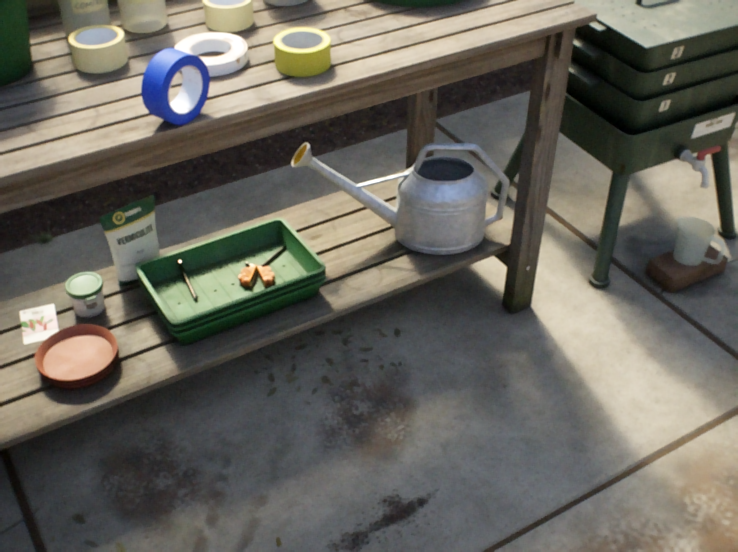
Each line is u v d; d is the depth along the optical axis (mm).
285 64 1647
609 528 1881
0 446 1787
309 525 1880
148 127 1511
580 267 2548
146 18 1768
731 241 2648
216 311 1979
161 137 1503
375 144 3048
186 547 1837
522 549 1840
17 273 2505
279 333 2033
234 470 1988
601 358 2268
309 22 1838
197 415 2110
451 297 2443
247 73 1664
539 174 2125
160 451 2027
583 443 2056
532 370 2233
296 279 2044
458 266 2236
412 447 2042
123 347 1994
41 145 1464
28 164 1420
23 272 2509
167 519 1888
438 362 2252
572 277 2513
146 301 2113
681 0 2320
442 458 2019
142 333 2029
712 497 1940
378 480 1971
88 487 1949
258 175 2895
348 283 2170
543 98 1987
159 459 2010
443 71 1804
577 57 2373
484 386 2190
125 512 1898
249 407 2131
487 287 2477
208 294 2081
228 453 2024
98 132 1497
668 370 2238
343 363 2246
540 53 1920
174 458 2012
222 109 1560
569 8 1904
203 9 1883
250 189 2834
